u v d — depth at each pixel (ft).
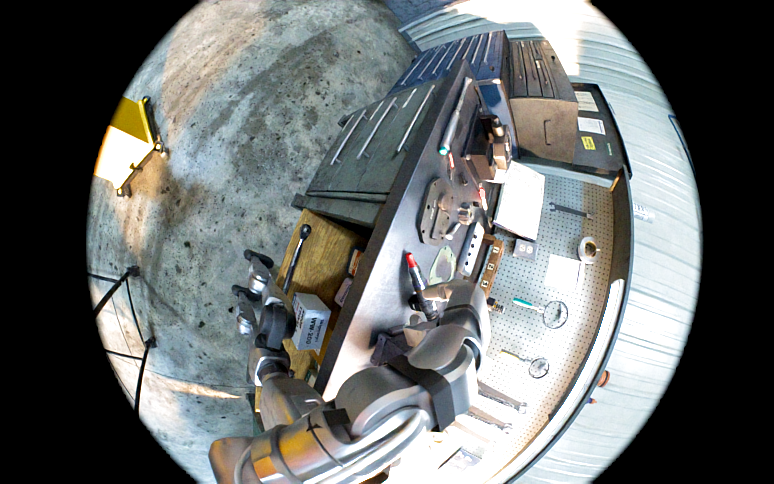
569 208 2.184
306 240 3.060
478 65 1.984
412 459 2.054
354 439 0.192
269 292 1.774
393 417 0.217
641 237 1.139
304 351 3.414
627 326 1.029
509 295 2.514
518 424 1.503
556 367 1.602
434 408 0.265
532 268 2.403
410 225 1.342
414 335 0.631
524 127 2.238
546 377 1.634
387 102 2.215
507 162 1.782
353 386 0.292
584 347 1.421
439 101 1.364
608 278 1.469
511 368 2.050
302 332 2.627
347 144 2.408
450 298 0.609
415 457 2.056
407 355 0.404
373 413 0.217
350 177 1.952
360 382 0.298
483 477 1.158
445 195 1.454
